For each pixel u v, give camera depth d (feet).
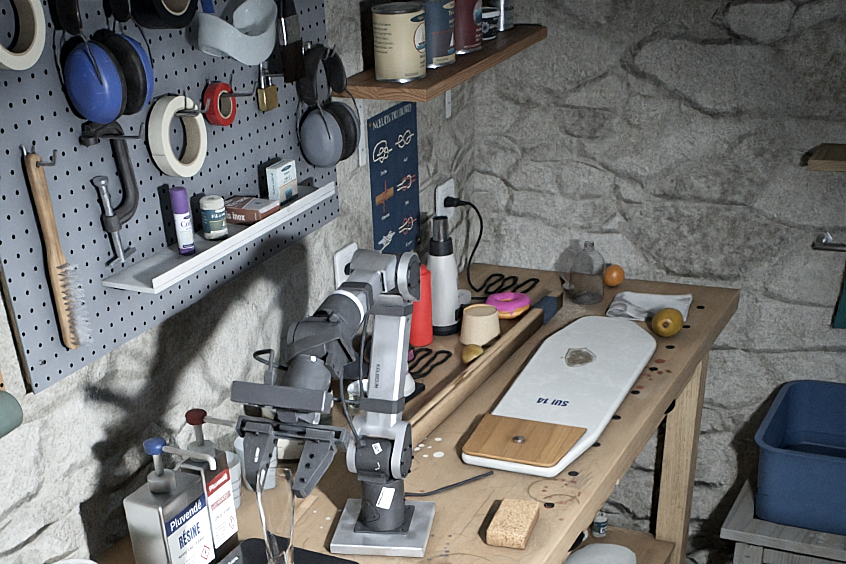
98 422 6.060
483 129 9.396
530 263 9.778
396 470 5.950
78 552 6.135
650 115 8.764
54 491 5.873
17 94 5.066
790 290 8.933
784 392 8.887
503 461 6.787
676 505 9.834
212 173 6.364
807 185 8.518
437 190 9.000
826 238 8.618
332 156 6.983
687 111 8.635
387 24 7.164
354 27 7.505
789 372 9.250
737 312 9.195
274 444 5.000
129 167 5.657
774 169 8.563
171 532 5.664
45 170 5.287
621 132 8.917
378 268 5.494
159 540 5.658
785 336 9.122
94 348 5.801
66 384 5.791
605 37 8.643
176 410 6.636
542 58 8.918
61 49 5.239
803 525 8.397
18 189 5.168
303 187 6.966
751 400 9.504
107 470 6.204
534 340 8.442
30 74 5.109
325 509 6.560
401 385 5.955
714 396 9.628
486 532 6.256
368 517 6.173
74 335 5.554
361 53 7.644
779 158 8.513
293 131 6.981
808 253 8.744
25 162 5.120
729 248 8.979
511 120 9.256
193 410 5.845
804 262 8.787
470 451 6.845
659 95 8.668
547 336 8.489
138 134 5.782
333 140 6.928
